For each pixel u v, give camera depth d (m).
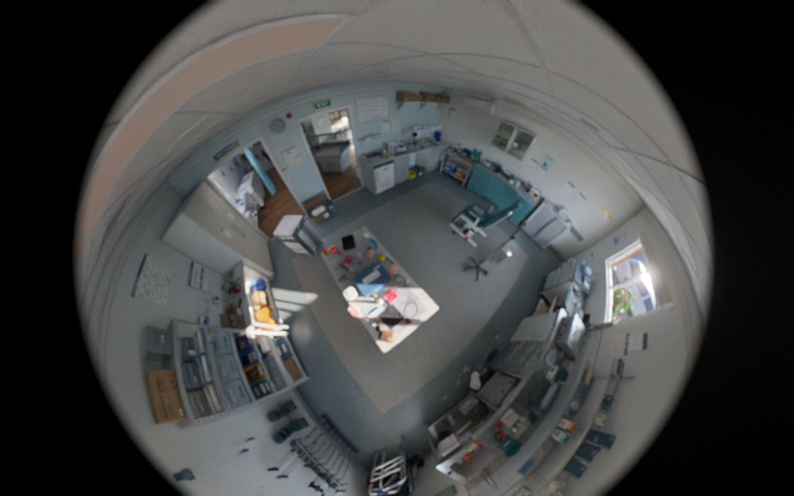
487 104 1.841
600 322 0.722
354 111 1.996
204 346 0.539
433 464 0.772
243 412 0.552
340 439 1.094
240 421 0.442
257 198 3.391
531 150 1.931
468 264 2.567
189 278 0.817
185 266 0.802
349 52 0.265
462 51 0.212
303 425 0.906
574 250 2.104
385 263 1.724
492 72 0.354
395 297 1.494
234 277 1.514
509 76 0.311
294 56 0.167
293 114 1.430
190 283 0.811
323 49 0.185
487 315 2.097
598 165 0.852
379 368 1.780
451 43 0.168
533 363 1.023
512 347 1.603
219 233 1.243
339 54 0.266
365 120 2.276
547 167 1.853
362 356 1.865
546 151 1.663
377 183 3.219
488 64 0.264
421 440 1.157
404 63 0.511
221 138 0.895
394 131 2.870
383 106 2.180
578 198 1.562
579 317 1.046
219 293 1.274
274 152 1.713
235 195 2.562
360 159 2.949
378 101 2.031
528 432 0.517
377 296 1.533
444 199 3.452
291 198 3.714
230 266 1.555
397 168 3.218
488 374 1.609
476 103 1.995
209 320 0.902
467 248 2.737
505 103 1.622
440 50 0.246
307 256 2.701
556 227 2.132
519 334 1.723
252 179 3.252
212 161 1.003
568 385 0.612
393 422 1.345
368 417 1.383
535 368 0.936
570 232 2.056
